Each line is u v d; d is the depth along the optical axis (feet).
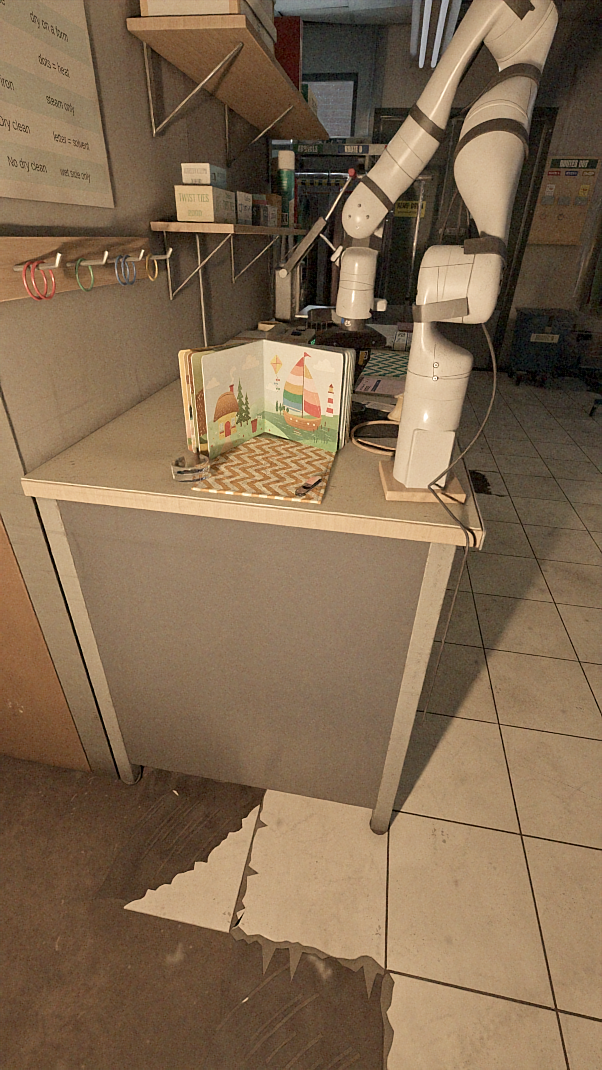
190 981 3.139
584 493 9.385
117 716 3.706
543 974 3.205
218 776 3.905
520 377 15.893
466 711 4.973
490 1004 3.072
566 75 13.503
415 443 2.394
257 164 6.103
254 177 6.045
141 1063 2.816
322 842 3.863
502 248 1.992
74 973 3.145
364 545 2.493
